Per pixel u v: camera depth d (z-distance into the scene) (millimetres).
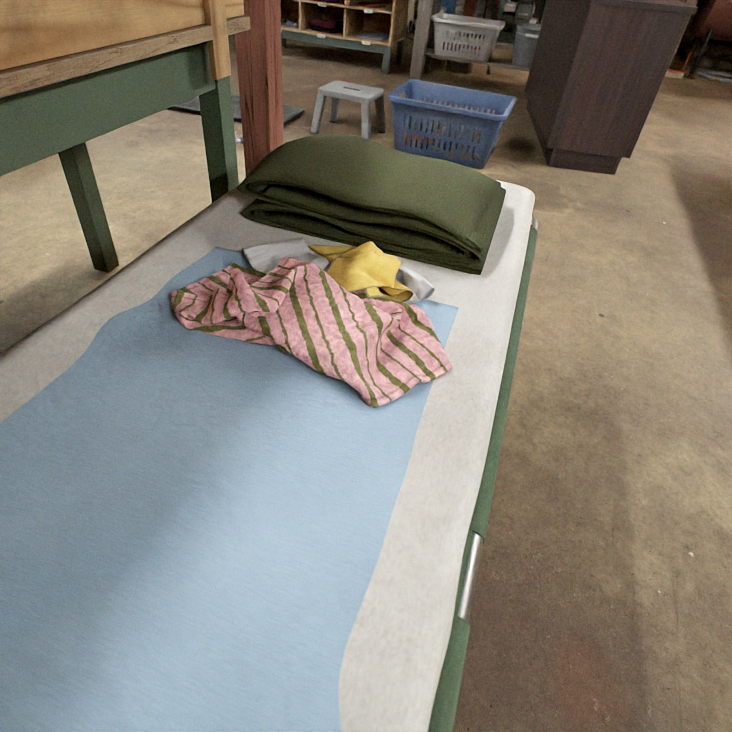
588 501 1125
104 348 673
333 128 2933
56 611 425
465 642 500
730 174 2837
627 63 2363
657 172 2774
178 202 2078
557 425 1292
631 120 2512
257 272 804
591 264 1941
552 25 2966
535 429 1276
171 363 662
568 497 1129
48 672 392
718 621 945
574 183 2561
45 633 412
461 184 945
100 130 876
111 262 1656
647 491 1157
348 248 905
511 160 2747
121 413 592
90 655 403
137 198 2077
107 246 1620
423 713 380
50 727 366
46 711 373
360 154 987
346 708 384
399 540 491
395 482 547
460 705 813
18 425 568
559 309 1692
